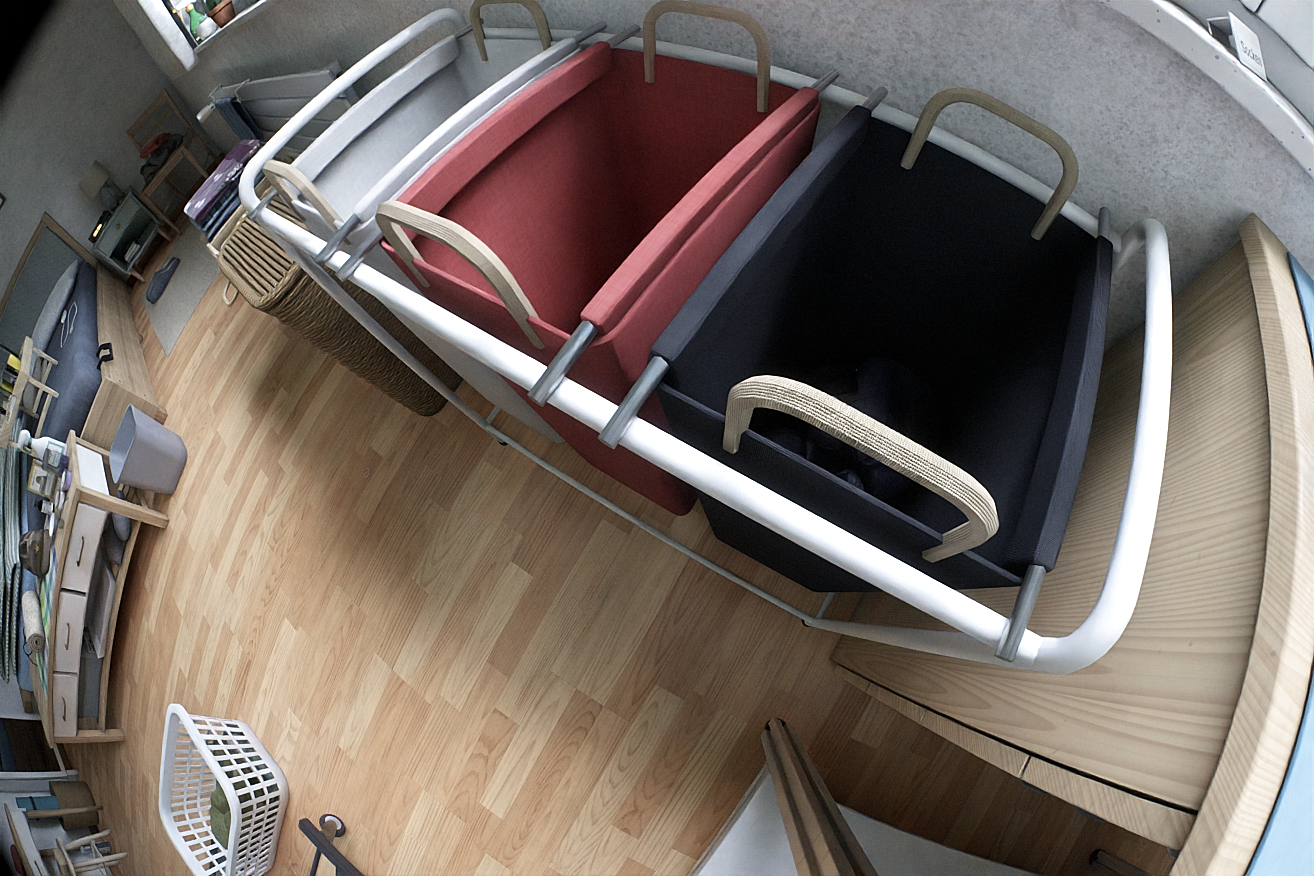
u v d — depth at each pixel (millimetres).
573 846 760
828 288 511
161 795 380
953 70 274
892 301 477
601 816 787
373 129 340
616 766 823
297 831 652
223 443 941
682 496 642
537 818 772
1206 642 162
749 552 690
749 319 353
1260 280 182
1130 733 181
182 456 883
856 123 279
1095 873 749
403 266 265
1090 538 318
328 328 591
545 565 930
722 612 925
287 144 749
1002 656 188
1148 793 145
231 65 509
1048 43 211
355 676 816
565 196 418
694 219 249
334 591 867
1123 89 205
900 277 441
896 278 445
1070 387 239
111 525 639
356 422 990
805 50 317
